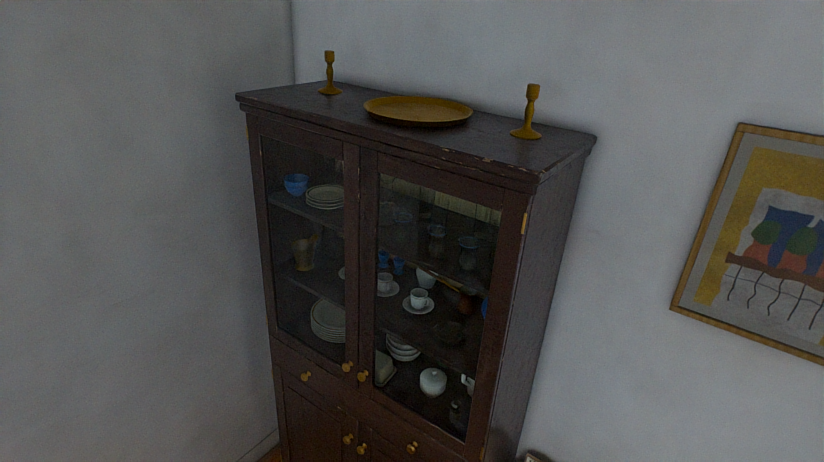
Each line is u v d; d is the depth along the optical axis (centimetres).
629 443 155.2
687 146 116.1
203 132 163.7
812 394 118.5
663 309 133.4
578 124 129.8
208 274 183.9
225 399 212.6
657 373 141.0
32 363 141.0
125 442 176.2
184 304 179.0
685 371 135.8
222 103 166.3
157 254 163.5
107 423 167.6
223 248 186.0
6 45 114.1
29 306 135.6
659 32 111.5
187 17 147.3
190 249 173.8
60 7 120.5
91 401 160.1
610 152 127.3
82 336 150.8
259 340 219.1
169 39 144.9
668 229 125.3
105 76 133.6
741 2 100.9
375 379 168.4
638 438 152.5
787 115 102.8
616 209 131.6
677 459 146.8
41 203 130.3
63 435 155.7
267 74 178.1
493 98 142.0
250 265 200.4
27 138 123.2
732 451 135.6
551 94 131.4
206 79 158.7
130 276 157.9
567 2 121.0
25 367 139.7
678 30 109.2
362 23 160.9
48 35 120.2
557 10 123.0
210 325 192.5
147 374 175.0
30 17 116.2
